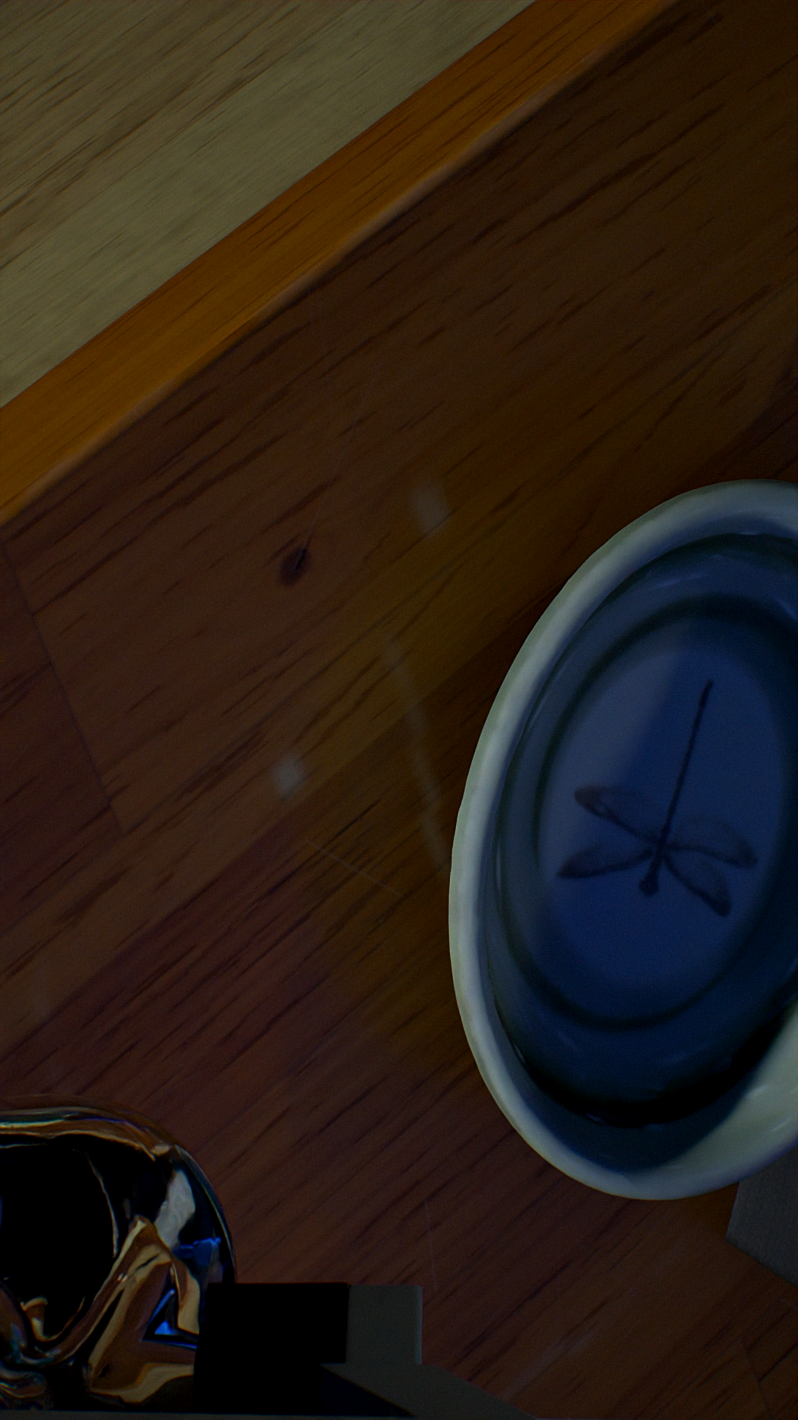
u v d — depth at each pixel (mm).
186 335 558
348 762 579
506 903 588
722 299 602
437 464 578
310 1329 254
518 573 590
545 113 577
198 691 562
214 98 641
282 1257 590
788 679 612
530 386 585
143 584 553
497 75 585
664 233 593
